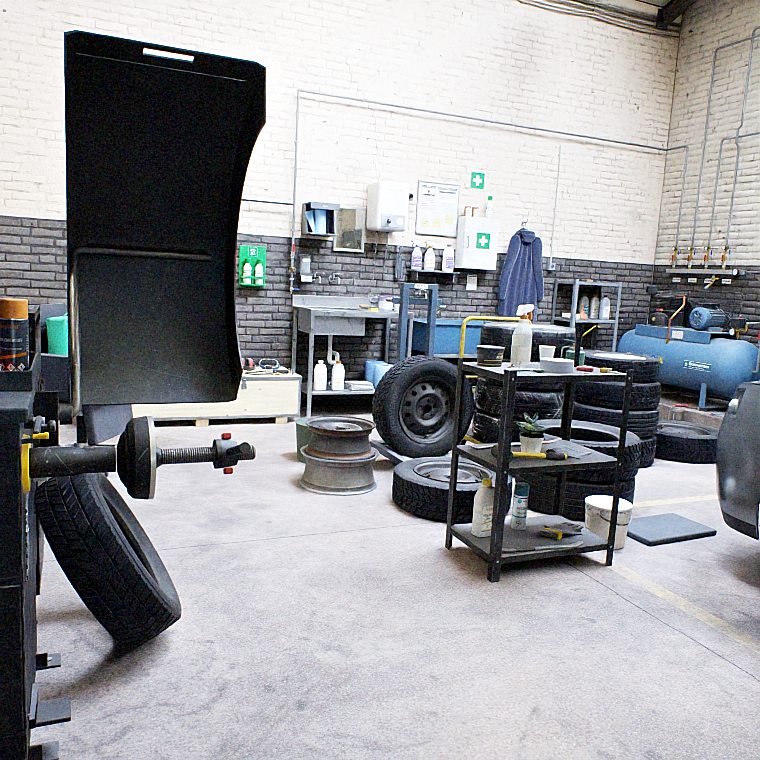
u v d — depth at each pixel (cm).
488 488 293.2
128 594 190.1
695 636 240.4
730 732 188.5
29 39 489.3
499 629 237.7
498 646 226.6
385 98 597.7
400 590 263.3
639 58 694.2
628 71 691.4
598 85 680.2
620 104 693.7
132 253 241.3
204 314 254.5
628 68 690.8
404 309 431.7
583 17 661.5
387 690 199.1
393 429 415.7
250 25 545.4
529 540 294.3
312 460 377.0
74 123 215.5
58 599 241.7
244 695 193.0
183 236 248.9
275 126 565.3
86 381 230.0
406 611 246.9
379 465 436.2
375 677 205.2
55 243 516.0
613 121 693.6
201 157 236.4
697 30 689.0
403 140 610.0
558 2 646.2
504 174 654.8
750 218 637.4
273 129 564.9
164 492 361.6
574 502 350.2
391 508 356.2
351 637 227.1
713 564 305.6
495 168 650.2
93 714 181.4
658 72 706.0
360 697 195.1
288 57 560.7
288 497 364.6
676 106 713.3
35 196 506.0
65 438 459.8
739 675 217.2
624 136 701.9
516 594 265.3
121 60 197.6
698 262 690.1
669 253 723.8
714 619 253.8
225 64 201.3
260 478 395.2
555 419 402.1
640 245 731.9
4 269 505.9
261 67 202.1
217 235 253.2
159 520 321.6
